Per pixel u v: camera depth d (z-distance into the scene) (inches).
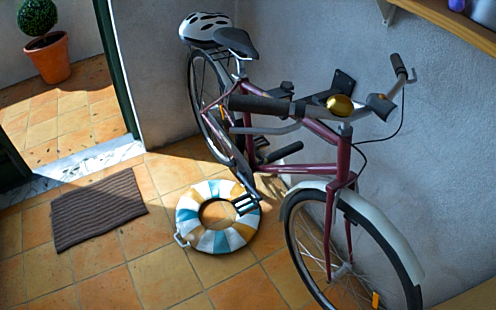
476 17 14.80
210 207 61.63
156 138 71.21
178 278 49.29
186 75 62.40
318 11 37.93
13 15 79.88
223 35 36.25
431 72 26.04
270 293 48.37
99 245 52.16
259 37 54.48
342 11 34.02
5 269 43.90
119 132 77.42
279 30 47.99
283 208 42.42
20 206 55.81
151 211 59.59
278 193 65.53
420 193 32.76
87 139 74.54
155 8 48.26
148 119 65.67
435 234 31.83
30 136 73.95
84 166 67.20
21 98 88.97
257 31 54.27
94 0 48.28
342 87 39.17
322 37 39.52
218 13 43.67
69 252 49.88
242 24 58.36
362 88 36.38
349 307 46.32
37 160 67.15
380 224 23.39
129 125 71.31
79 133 76.17
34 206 56.57
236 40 35.21
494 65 19.23
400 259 21.54
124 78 60.33
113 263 49.79
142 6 46.49
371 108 20.13
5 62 89.03
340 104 17.84
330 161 48.77
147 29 50.39
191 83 61.96
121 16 45.49
